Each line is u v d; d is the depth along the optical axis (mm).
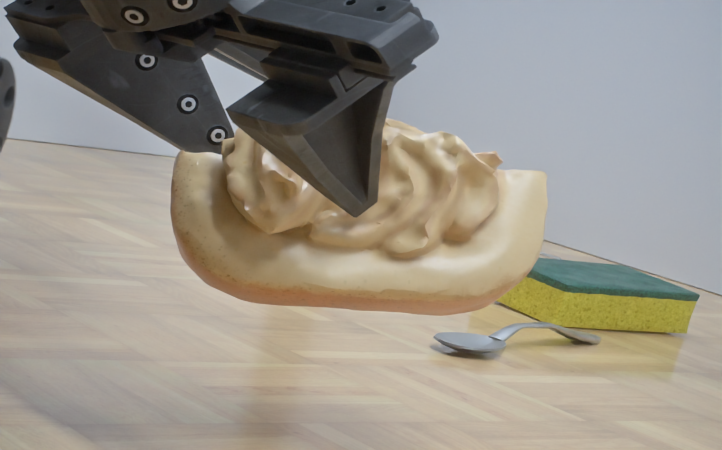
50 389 563
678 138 1211
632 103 1248
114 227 949
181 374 621
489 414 652
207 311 752
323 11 450
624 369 807
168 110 544
